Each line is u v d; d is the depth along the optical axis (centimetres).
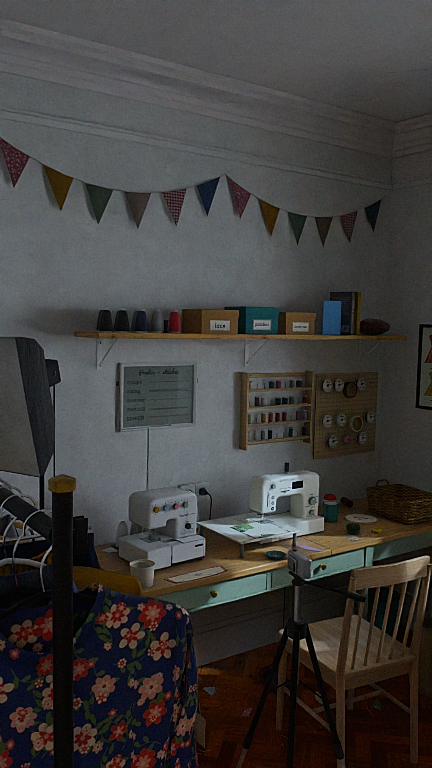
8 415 226.1
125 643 94.1
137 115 312.2
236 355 355.9
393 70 303.2
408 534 348.5
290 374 376.5
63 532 80.1
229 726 304.4
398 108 356.7
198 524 328.8
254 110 343.7
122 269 315.0
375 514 378.5
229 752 285.5
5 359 219.0
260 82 323.5
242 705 321.6
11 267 286.1
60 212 295.9
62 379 303.3
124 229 313.8
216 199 340.5
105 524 321.7
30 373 223.8
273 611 384.9
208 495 349.6
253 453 368.1
